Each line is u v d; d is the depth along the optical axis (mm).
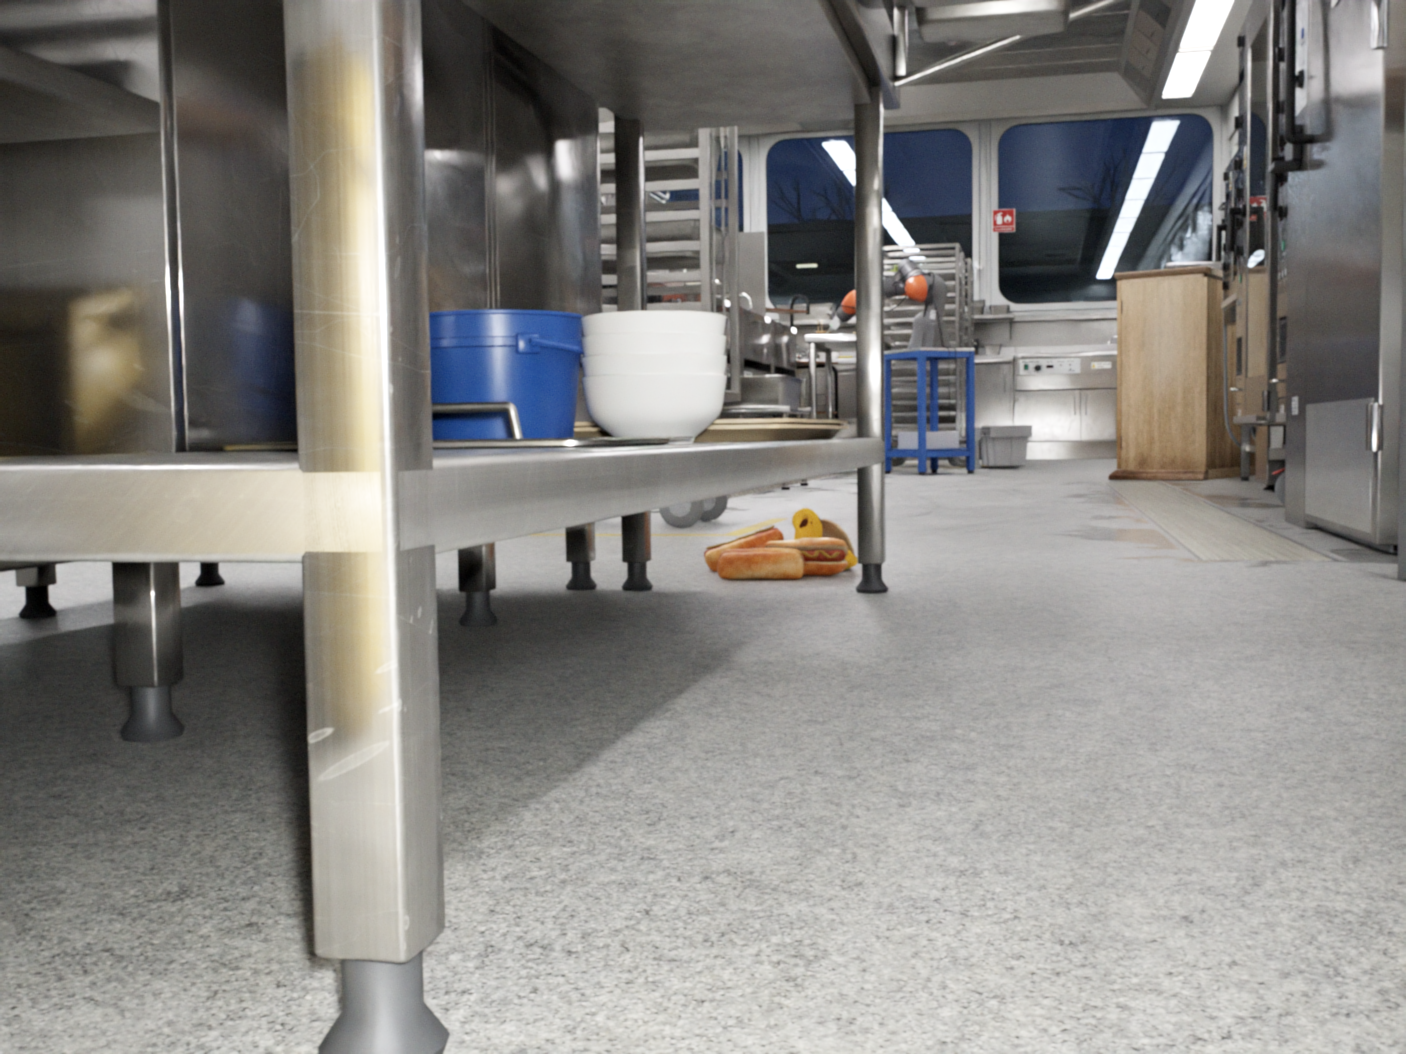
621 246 2262
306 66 533
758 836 880
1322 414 3216
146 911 756
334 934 554
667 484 930
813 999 625
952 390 9960
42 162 1192
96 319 1190
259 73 1308
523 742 1162
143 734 1184
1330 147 3138
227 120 1257
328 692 548
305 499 545
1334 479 3085
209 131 1229
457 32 1752
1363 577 2332
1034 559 2747
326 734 549
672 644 1697
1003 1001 619
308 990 644
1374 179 2723
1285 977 642
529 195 1998
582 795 987
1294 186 3584
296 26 533
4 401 1215
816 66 1939
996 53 11561
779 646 1668
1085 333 12681
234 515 552
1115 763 1058
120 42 1168
